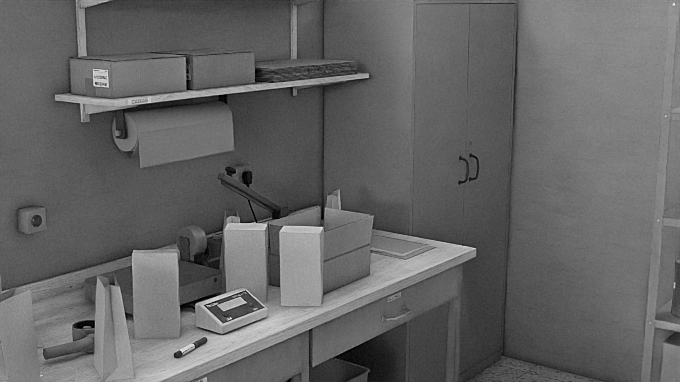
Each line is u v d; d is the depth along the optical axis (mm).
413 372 4069
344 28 3927
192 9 3387
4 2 2780
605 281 4409
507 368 4653
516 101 4544
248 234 2923
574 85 4350
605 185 4335
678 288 3822
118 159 3204
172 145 3100
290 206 3975
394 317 3289
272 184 3864
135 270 2649
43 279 3019
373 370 4124
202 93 3064
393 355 4043
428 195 3979
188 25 3381
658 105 4125
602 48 4240
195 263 3339
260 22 3682
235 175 3629
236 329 2749
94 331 2606
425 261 3460
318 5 3953
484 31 4185
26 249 2953
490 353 4645
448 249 3624
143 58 2895
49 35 2920
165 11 3286
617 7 4167
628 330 4377
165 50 3310
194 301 2997
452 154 4096
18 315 2274
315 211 3342
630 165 4247
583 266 4466
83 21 3001
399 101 3817
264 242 2929
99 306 2395
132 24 3177
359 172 3998
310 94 3986
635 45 4145
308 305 2957
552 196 4507
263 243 2930
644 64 4134
